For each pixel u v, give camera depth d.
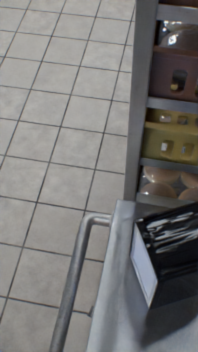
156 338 0.633
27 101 2.086
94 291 1.581
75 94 2.106
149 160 0.789
